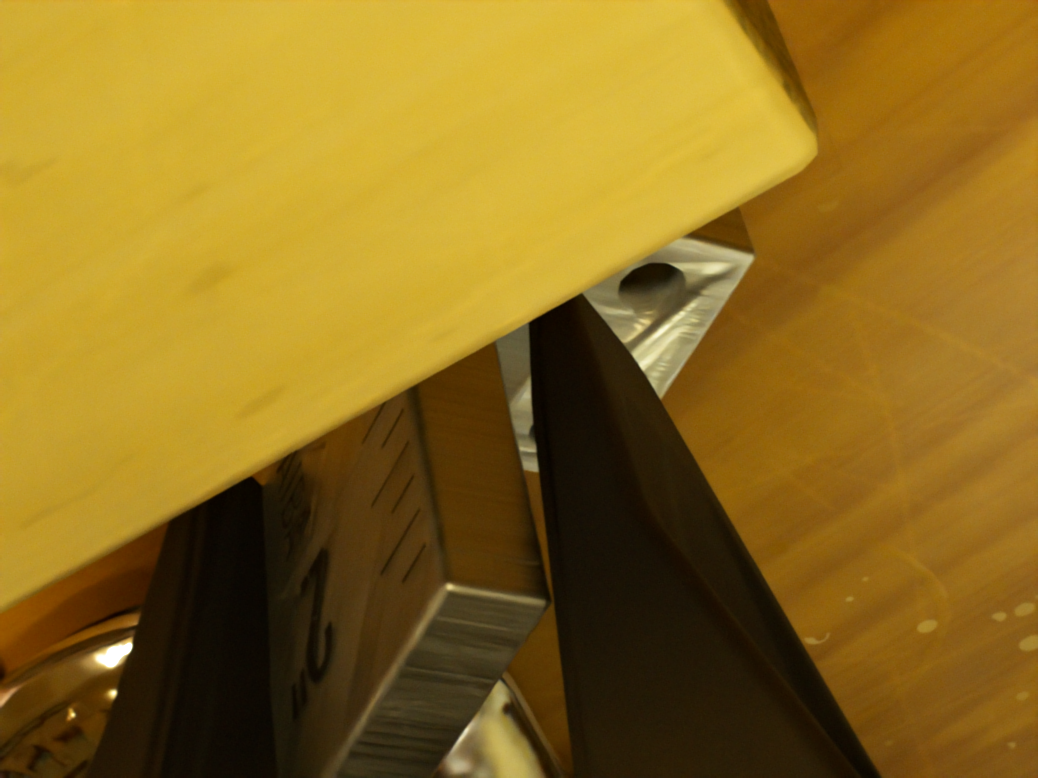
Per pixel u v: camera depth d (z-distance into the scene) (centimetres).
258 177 10.3
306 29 9.7
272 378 11.3
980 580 22.3
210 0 9.5
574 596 12.7
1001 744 24.7
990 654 23.4
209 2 9.5
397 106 10.1
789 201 17.9
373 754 14.0
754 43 10.3
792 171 10.9
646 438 14.6
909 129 17.5
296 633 15.2
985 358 19.8
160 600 15.3
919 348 19.5
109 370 11.1
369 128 10.2
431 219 10.7
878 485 20.9
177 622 15.0
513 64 10.0
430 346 11.3
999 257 18.8
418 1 9.7
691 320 17.5
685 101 10.4
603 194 10.7
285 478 16.1
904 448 20.5
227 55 9.7
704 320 17.6
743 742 11.2
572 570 12.9
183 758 14.3
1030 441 20.8
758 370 19.4
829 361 19.4
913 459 20.7
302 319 11.0
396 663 13.4
